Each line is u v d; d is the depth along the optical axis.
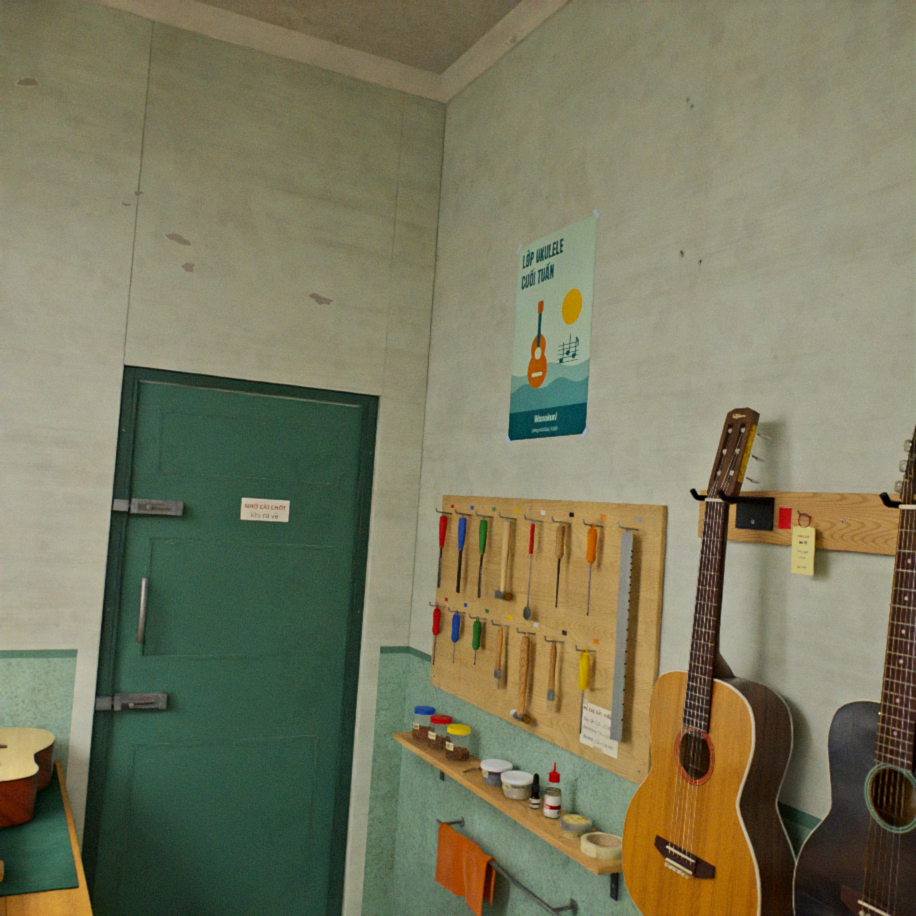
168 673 2.868
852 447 1.591
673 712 1.741
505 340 2.746
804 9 1.777
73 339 2.712
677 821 1.692
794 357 1.726
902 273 1.530
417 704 3.084
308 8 2.828
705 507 1.726
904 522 1.353
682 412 1.999
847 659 1.563
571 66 2.538
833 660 1.589
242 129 2.950
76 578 2.706
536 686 2.401
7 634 2.621
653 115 2.182
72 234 2.716
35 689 2.651
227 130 2.929
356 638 3.123
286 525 3.046
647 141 2.195
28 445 2.653
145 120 2.815
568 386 2.413
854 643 1.554
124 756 2.805
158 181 2.830
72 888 1.843
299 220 3.031
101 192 2.754
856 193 1.629
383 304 3.162
